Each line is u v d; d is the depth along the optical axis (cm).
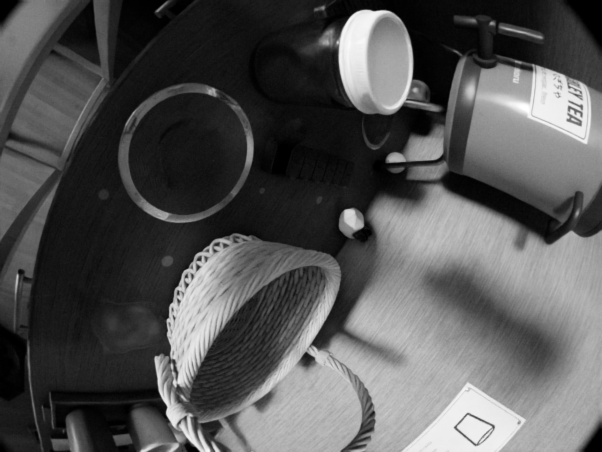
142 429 20.5
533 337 21.9
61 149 53.2
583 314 16.8
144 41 54.8
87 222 13.9
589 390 10.6
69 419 14.0
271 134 22.7
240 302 15.1
